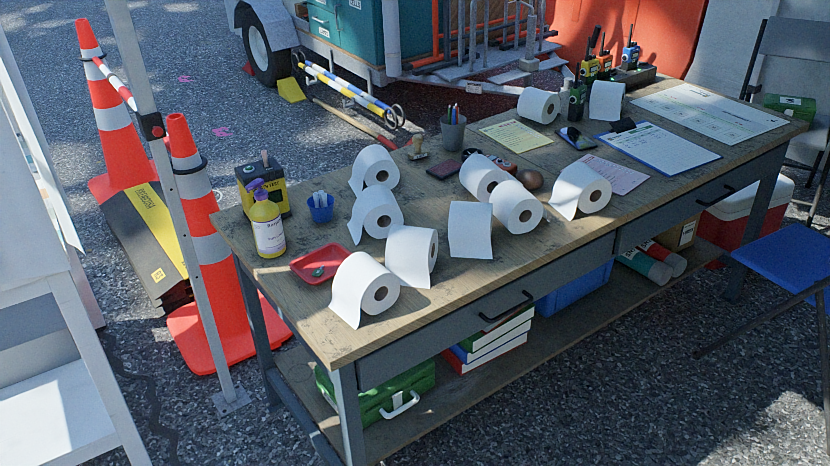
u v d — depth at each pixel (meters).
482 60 3.651
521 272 1.535
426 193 1.821
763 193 2.252
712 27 3.653
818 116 2.847
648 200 1.745
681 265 2.322
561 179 1.721
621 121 2.100
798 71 3.142
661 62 3.958
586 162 1.929
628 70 2.399
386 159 1.786
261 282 1.532
